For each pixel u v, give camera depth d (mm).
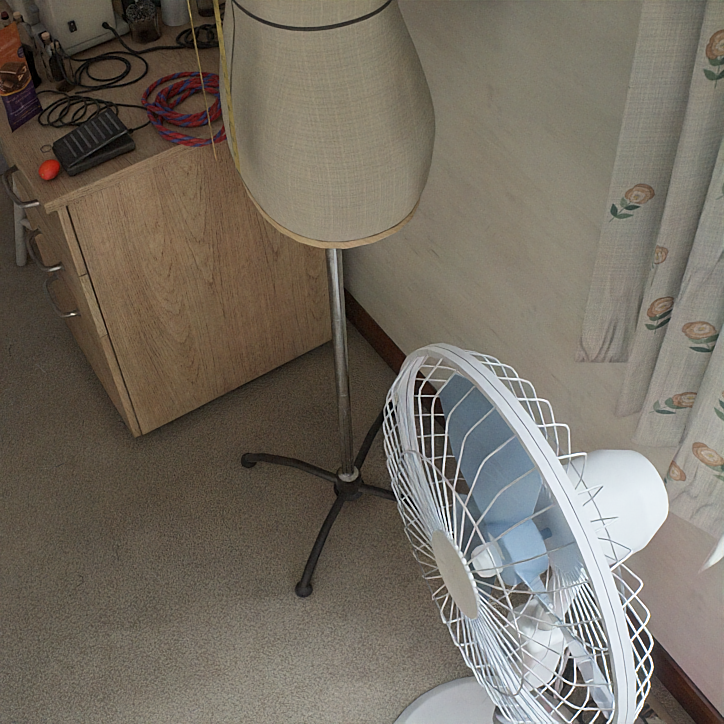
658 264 1067
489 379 847
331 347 2375
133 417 2167
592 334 1298
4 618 1982
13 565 2063
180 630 1934
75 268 1817
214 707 1822
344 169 1210
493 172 1565
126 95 1852
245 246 2001
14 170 1919
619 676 760
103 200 1742
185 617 1952
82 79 1904
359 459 2085
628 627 1787
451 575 953
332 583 1972
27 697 1863
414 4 1543
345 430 1899
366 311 2328
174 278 1957
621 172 1081
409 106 1205
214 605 1964
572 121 1322
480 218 1668
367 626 1903
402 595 1939
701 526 1159
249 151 1286
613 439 1587
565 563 964
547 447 787
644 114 1016
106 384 2237
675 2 909
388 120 1191
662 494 949
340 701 1807
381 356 2336
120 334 1979
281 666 1865
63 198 1681
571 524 757
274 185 1277
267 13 1116
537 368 1717
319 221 1280
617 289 1227
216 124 1764
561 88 1310
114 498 2153
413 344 2166
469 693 1760
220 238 1951
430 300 1990
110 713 1830
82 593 2007
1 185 2900
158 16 2030
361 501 2091
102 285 1870
